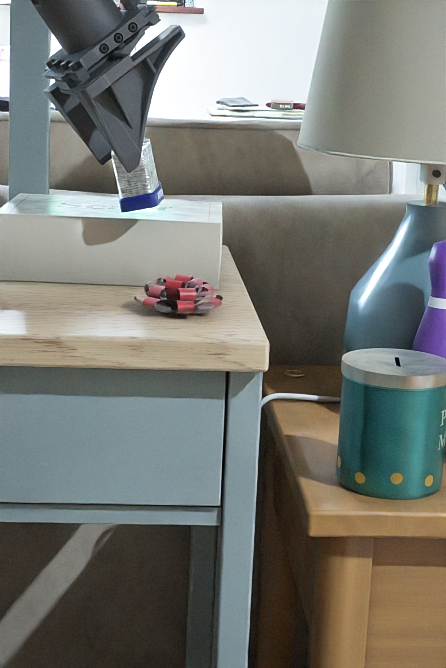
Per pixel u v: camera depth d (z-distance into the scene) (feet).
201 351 3.184
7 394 3.243
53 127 5.065
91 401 3.262
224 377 3.271
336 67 3.834
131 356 3.175
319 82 3.921
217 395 3.280
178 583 4.988
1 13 16.651
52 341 3.153
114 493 3.321
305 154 5.130
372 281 4.091
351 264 4.713
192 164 5.071
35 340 3.150
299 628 5.072
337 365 4.798
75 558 4.933
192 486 3.331
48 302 3.515
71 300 3.554
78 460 3.295
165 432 3.293
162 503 3.336
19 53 4.300
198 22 16.840
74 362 3.169
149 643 5.047
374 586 3.406
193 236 3.747
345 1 3.823
